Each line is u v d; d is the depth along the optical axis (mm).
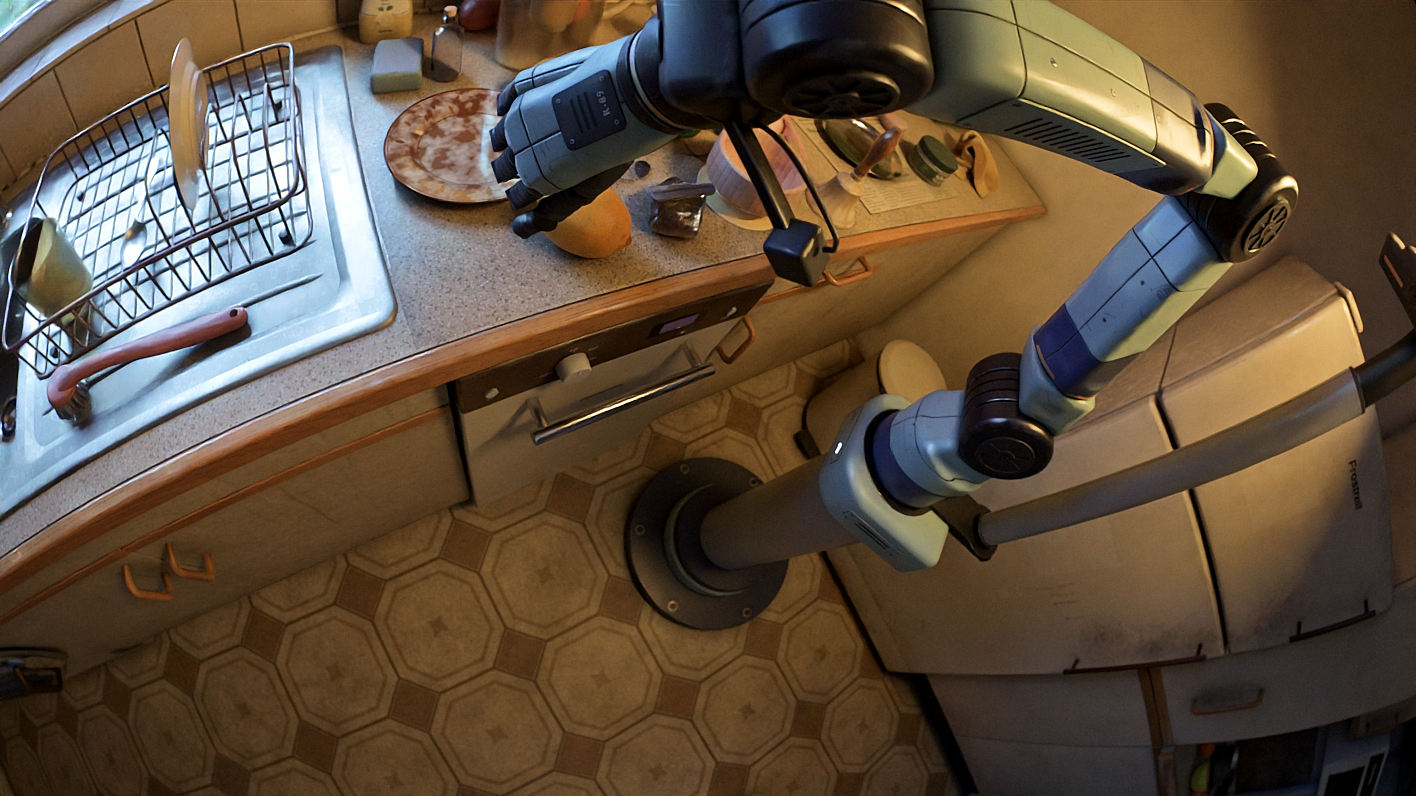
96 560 313
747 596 1331
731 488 1322
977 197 899
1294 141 420
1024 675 1004
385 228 417
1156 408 589
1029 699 1002
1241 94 496
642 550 1275
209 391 303
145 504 266
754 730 1242
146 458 264
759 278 594
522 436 778
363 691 938
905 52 127
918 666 1270
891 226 709
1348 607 263
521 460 913
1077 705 872
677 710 1196
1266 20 321
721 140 527
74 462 220
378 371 374
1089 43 140
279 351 341
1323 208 414
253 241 362
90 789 404
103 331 257
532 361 531
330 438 471
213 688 766
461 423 606
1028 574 890
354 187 414
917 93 152
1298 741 501
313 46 456
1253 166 163
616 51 211
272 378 335
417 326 399
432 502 932
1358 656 232
